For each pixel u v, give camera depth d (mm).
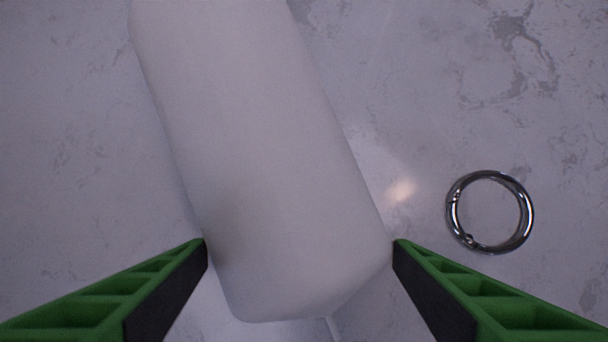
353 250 104
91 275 167
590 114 179
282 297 100
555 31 185
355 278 102
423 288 96
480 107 179
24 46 182
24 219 170
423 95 180
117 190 172
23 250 168
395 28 185
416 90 180
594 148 177
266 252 102
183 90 111
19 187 172
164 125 124
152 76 121
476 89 181
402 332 164
